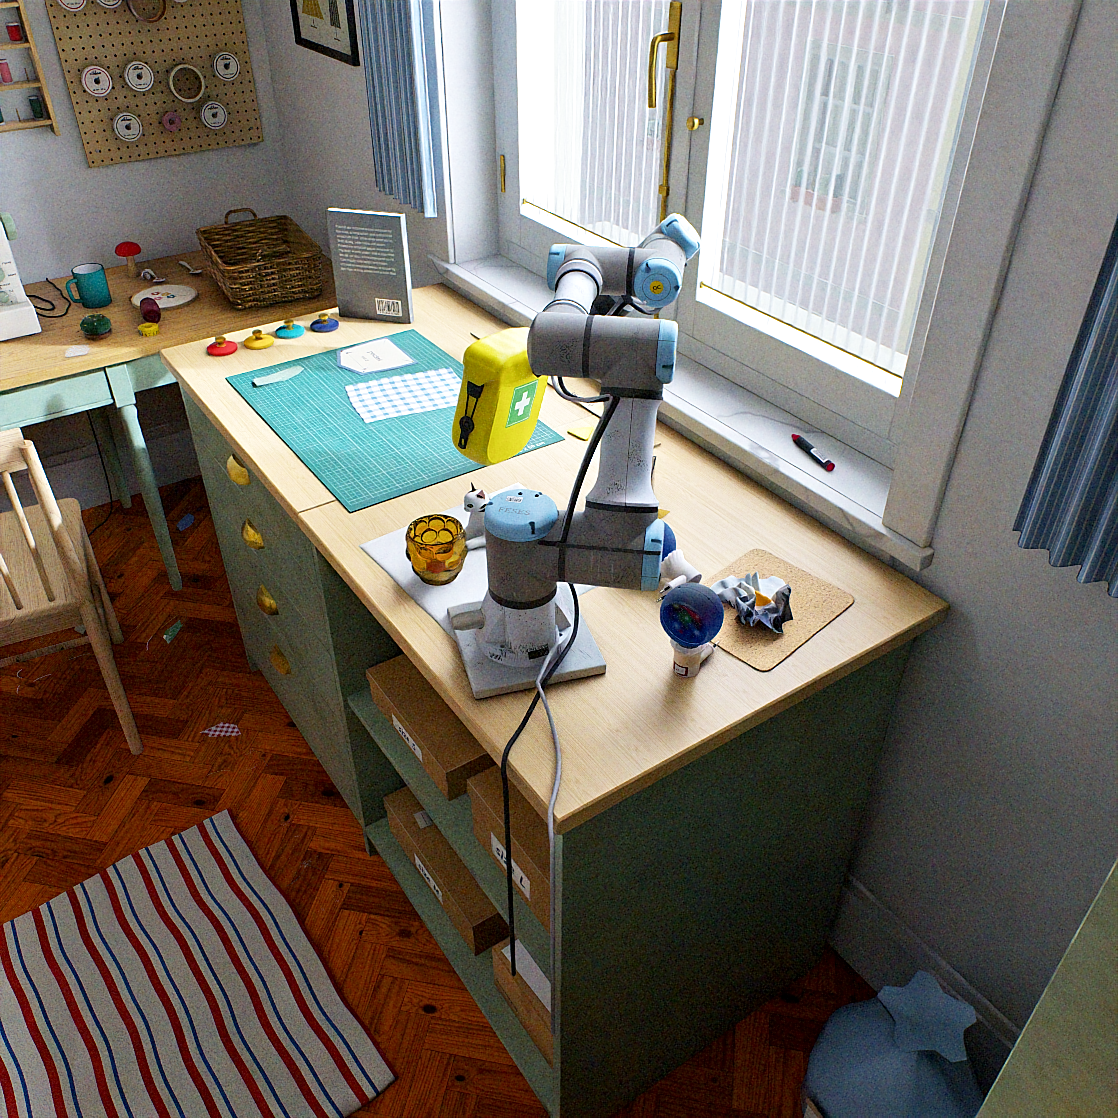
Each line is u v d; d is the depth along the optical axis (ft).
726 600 4.581
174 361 6.687
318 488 5.423
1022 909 5.019
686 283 6.100
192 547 10.014
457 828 5.316
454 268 7.616
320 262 8.673
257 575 6.965
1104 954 1.206
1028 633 4.416
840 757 4.944
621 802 3.949
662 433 5.909
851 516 4.942
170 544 9.167
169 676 8.511
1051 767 4.563
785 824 4.972
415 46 6.554
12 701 8.270
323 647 6.047
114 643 8.845
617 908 4.389
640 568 3.874
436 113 7.066
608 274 4.352
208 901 6.719
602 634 4.455
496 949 5.667
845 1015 5.230
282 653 7.159
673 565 4.646
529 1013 5.497
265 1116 5.594
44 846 7.105
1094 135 3.470
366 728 5.975
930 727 5.123
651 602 4.637
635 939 4.653
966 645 4.737
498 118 7.236
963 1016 4.794
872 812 5.749
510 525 3.865
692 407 5.824
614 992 4.817
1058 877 4.751
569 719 4.035
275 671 7.637
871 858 5.902
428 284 8.221
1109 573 3.762
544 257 7.319
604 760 3.860
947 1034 4.735
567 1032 4.741
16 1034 5.984
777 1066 5.856
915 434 4.496
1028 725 4.591
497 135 7.323
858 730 4.904
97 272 8.505
